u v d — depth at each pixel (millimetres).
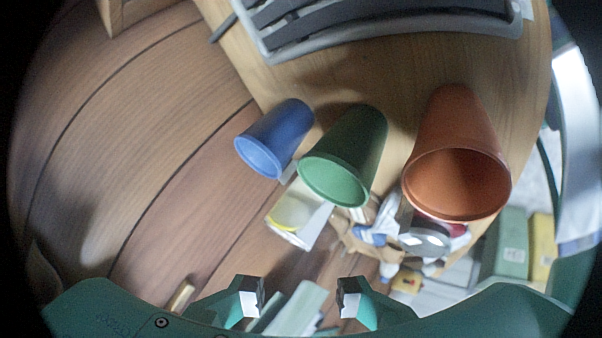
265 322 317
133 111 151
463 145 63
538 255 361
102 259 123
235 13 143
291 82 221
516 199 628
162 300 198
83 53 59
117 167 147
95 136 114
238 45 205
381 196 312
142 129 167
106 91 112
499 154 54
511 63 57
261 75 236
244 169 306
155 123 180
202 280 262
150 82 159
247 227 330
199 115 227
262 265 374
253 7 137
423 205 120
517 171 109
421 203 120
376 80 158
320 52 164
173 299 208
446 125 81
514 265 462
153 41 140
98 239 122
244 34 185
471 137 65
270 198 364
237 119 277
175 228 222
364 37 109
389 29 92
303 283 355
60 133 65
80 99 82
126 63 123
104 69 99
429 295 1041
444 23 65
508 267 485
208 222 266
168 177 207
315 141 297
